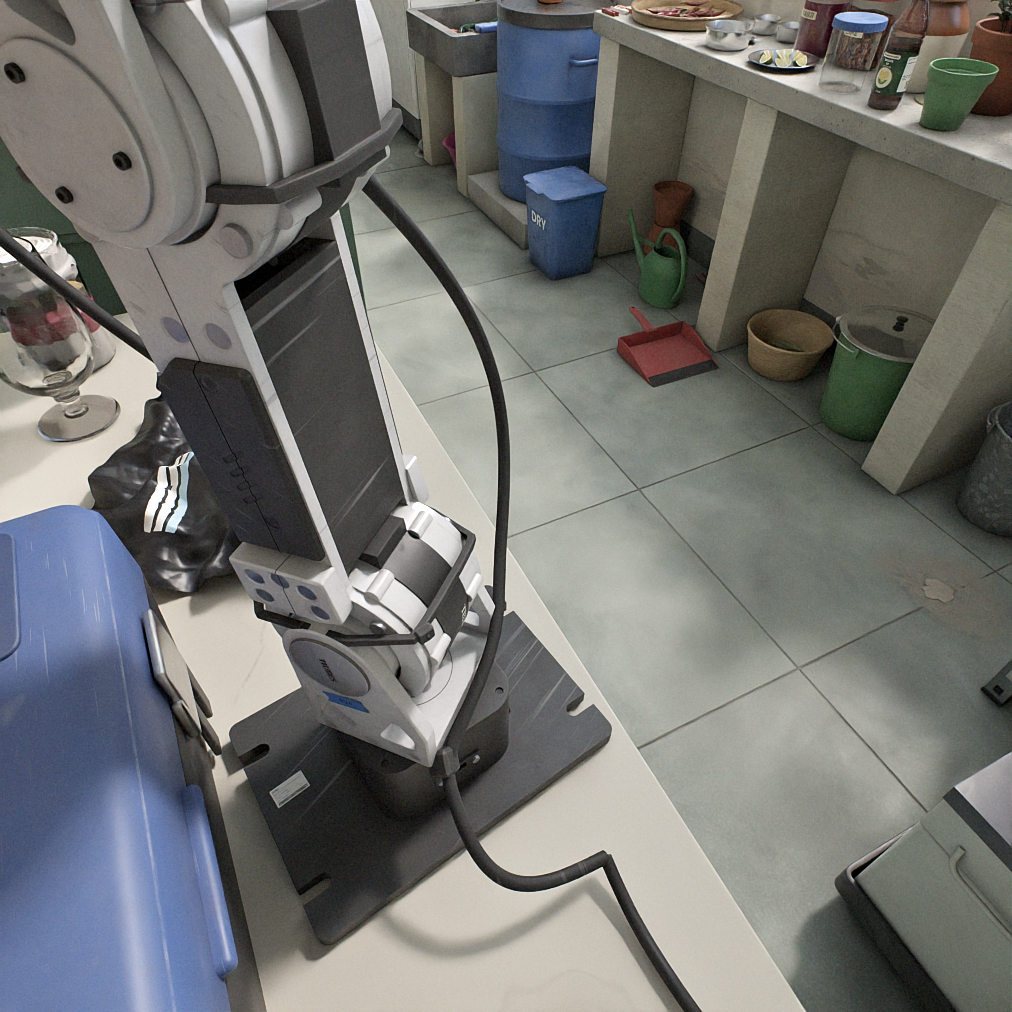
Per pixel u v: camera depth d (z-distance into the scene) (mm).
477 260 2569
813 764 1234
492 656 339
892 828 1160
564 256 2402
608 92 2214
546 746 384
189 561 476
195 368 197
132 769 241
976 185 1285
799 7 1872
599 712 398
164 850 232
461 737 325
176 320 190
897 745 1260
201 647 441
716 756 1244
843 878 1018
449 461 564
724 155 2271
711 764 1234
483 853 313
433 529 291
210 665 432
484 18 2965
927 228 1741
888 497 1700
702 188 2409
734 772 1224
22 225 720
